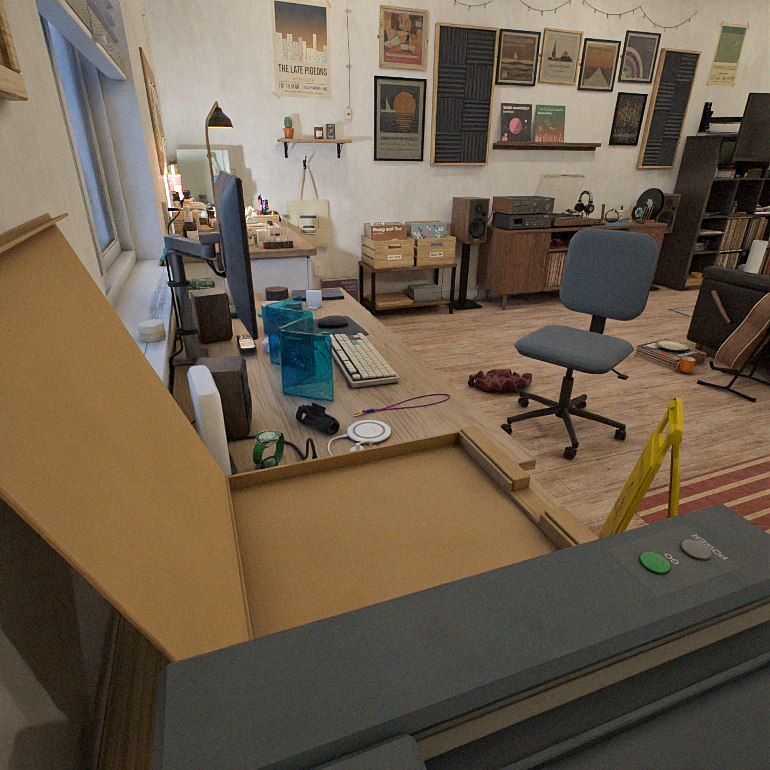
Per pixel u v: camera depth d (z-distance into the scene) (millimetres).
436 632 228
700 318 3495
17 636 300
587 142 4633
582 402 2754
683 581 257
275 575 498
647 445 1557
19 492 216
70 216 568
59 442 269
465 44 3882
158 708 199
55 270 391
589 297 2475
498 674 210
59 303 366
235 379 990
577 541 513
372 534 553
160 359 951
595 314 2488
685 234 5116
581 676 241
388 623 232
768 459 2321
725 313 3284
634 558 271
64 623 375
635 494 1440
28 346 288
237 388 998
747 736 214
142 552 300
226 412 1015
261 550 529
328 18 3540
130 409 402
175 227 2424
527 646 222
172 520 372
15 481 217
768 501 2036
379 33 3686
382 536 550
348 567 509
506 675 209
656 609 241
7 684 280
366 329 1717
